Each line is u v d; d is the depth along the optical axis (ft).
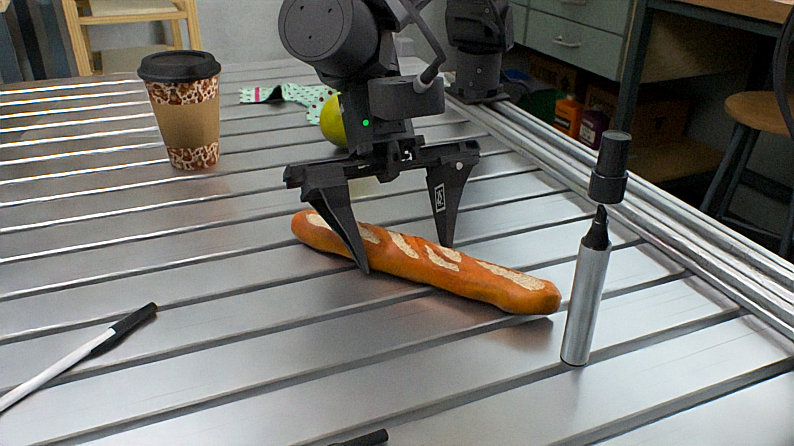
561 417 1.259
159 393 1.296
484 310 1.564
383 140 1.618
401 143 1.698
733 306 1.598
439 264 1.602
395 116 1.411
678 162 7.561
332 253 1.785
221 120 2.730
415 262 1.620
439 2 9.133
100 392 1.296
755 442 1.212
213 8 7.868
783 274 1.616
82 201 2.035
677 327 1.524
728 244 1.757
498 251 1.811
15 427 1.211
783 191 7.129
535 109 8.682
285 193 2.112
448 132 2.640
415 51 9.327
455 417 1.254
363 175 1.677
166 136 2.196
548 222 1.974
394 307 1.568
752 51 7.382
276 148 2.453
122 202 2.034
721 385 1.356
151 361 1.410
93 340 1.397
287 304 1.571
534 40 7.562
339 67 1.541
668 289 1.659
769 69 7.233
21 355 1.389
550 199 2.109
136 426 1.248
